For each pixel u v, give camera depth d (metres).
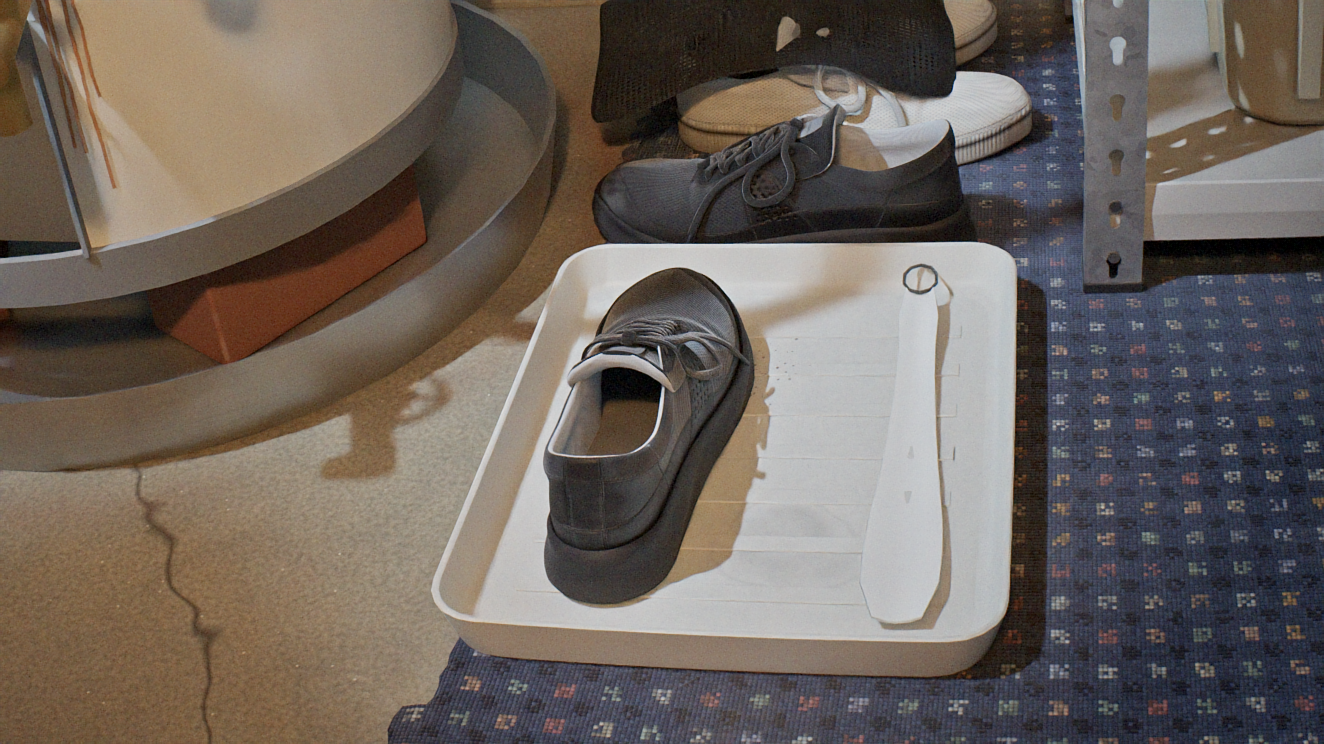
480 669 0.884
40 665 0.935
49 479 1.095
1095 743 0.759
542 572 0.938
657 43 1.357
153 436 1.088
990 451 0.959
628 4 1.439
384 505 1.026
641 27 1.401
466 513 0.951
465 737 0.841
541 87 1.376
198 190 1.098
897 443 0.980
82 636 0.954
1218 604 0.821
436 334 1.168
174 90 1.069
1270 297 1.043
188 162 1.089
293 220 1.135
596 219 1.238
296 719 0.874
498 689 0.868
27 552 1.029
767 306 1.132
